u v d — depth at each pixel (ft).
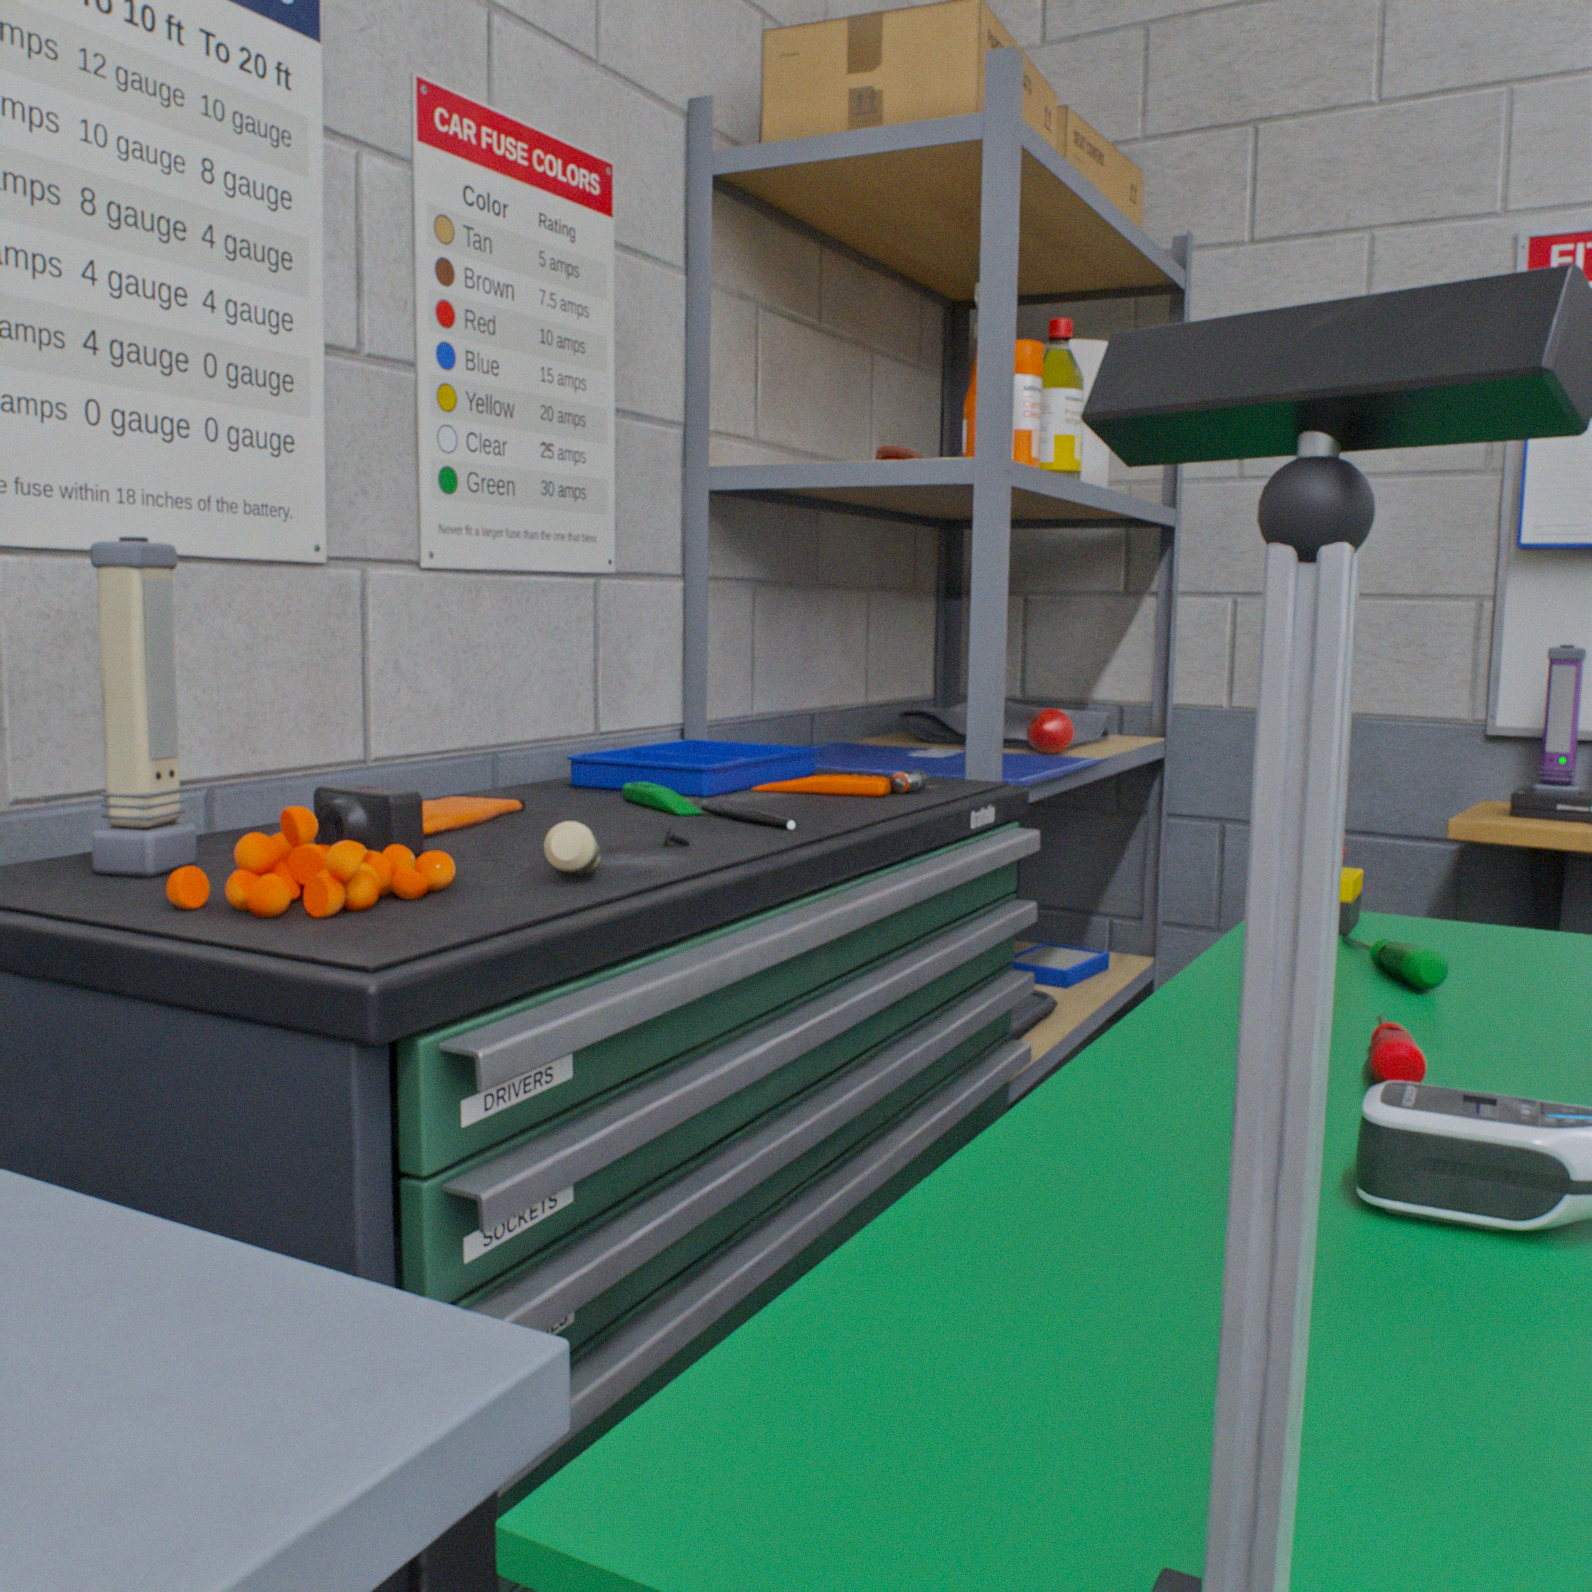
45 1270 2.011
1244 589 8.555
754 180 6.613
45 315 3.739
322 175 4.535
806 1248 4.279
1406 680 8.101
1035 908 5.660
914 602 8.998
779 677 7.509
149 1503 1.491
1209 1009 3.666
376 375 4.835
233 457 4.316
